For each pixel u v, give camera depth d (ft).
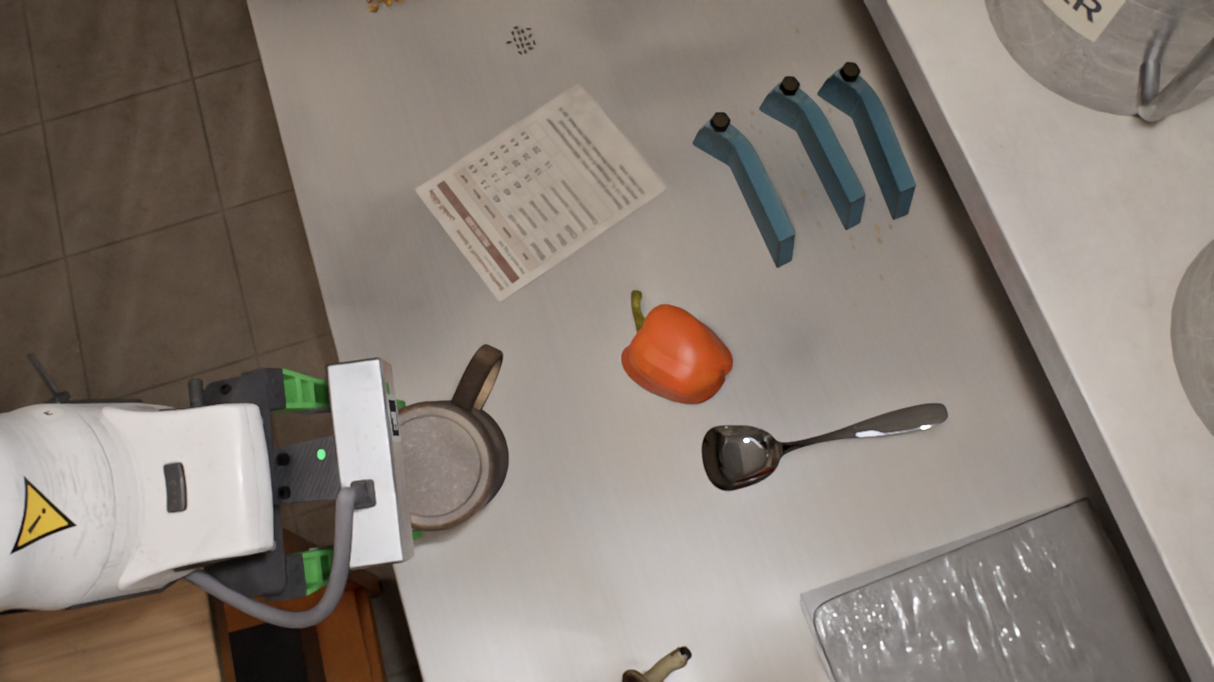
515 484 2.902
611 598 2.801
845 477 2.900
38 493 1.303
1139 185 1.656
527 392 2.986
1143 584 2.798
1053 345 1.587
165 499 1.423
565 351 3.025
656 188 3.186
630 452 2.928
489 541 2.852
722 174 3.203
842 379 2.991
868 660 2.719
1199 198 1.648
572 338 3.037
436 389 2.991
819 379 2.992
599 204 3.170
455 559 2.837
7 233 6.334
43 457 1.337
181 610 2.943
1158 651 2.717
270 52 3.357
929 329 3.037
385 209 3.174
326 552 1.880
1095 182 1.658
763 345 3.026
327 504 5.787
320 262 3.120
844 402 2.969
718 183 3.193
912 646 2.729
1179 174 1.662
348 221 3.162
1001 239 1.644
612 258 3.117
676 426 2.951
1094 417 1.537
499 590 2.810
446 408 2.095
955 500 2.877
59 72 6.698
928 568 2.792
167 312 6.159
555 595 2.804
